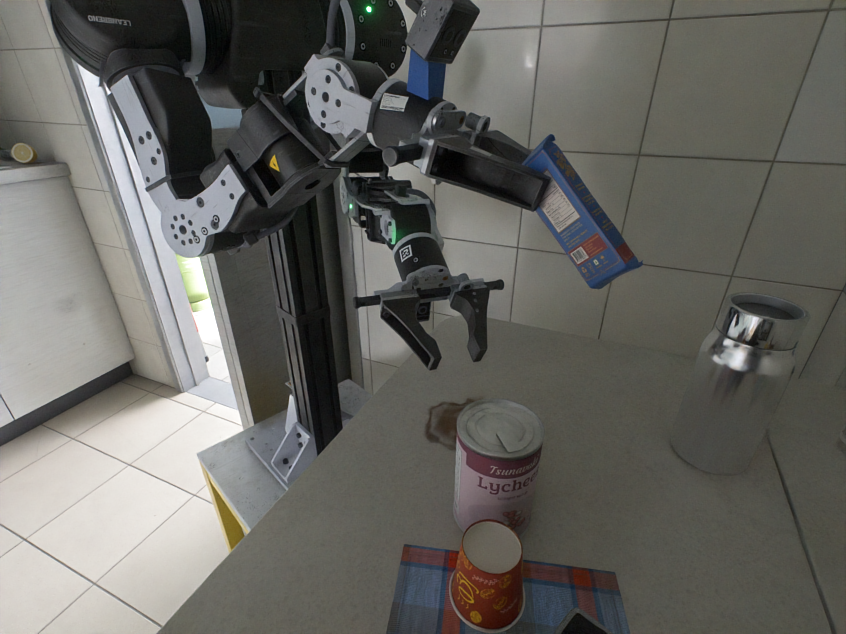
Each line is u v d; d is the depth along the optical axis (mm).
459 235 1006
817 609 355
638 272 880
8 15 1300
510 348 706
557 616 345
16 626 1035
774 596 363
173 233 458
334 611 352
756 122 708
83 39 416
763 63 676
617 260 309
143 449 1532
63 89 1340
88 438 1581
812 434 532
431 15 308
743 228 776
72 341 1625
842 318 737
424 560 386
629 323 932
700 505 441
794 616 350
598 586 366
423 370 651
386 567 384
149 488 1384
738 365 416
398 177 1007
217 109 805
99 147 1370
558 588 364
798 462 492
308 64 368
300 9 512
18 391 1505
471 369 653
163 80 435
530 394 600
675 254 838
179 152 452
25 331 1489
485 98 858
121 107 437
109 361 1762
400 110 345
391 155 290
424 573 375
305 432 808
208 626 343
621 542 405
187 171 469
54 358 1583
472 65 843
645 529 417
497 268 1002
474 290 496
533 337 737
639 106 762
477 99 865
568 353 693
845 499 449
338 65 354
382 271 1140
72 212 1544
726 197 767
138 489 1381
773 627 343
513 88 831
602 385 618
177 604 1075
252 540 407
